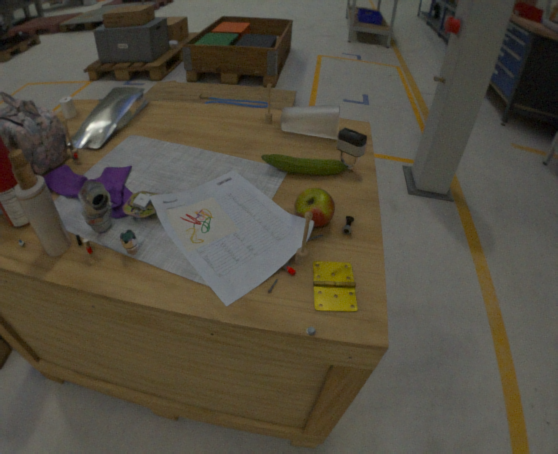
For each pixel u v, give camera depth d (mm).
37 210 523
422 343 1245
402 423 1034
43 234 557
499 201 1876
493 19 1203
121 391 944
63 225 593
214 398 840
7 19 4970
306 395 716
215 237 639
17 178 487
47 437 951
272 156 759
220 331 543
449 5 4329
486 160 2198
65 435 965
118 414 1037
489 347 1218
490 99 3058
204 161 812
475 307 1355
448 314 1334
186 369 736
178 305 538
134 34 2782
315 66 3294
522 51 2266
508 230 1699
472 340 1245
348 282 566
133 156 827
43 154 737
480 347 1221
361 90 2902
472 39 1288
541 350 1190
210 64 2789
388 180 1966
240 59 2718
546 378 1101
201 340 579
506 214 1794
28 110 698
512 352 1195
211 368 702
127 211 650
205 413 915
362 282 576
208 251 615
